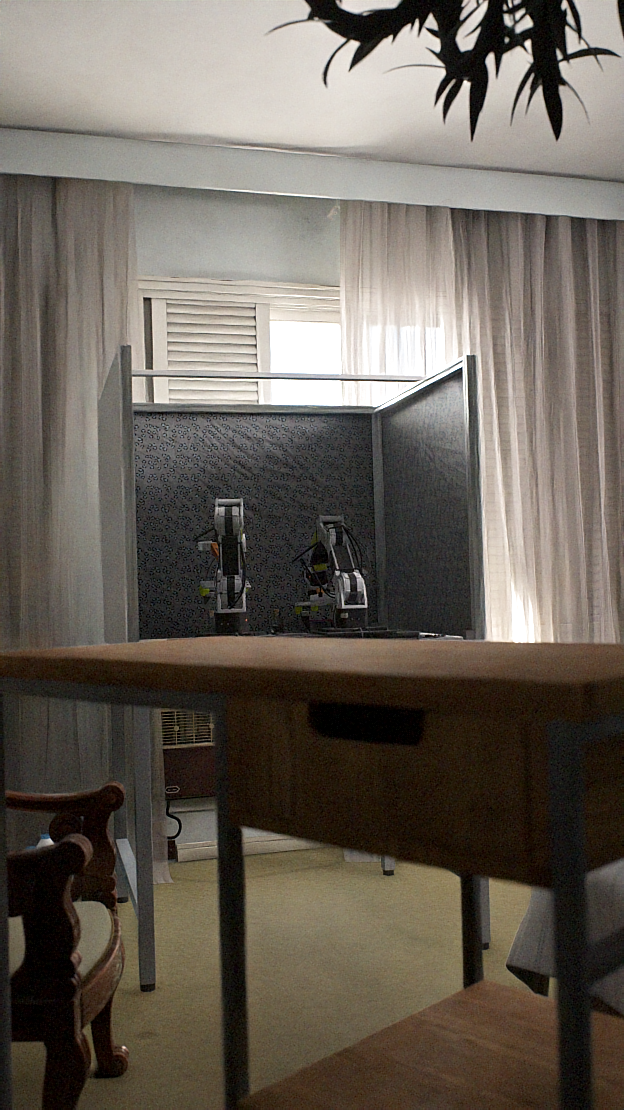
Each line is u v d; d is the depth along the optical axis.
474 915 1.572
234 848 1.240
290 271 4.377
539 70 1.760
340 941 3.173
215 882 3.854
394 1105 1.205
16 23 3.168
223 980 1.242
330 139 4.069
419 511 3.584
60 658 1.487
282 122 3.906
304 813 1.143
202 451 3.806
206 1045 2.474
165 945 3.184
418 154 4.236
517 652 1.307
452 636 3.289
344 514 3.931
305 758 1.142
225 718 1.239
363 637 3.003
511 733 0.958
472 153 4.242
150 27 3.216
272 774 1.178
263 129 3.961
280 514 3.870
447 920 3.339
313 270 4.405
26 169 3.859
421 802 1.031
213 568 3.801
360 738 1.339
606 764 1.013
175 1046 2.474
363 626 3.052
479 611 3.088
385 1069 1.295
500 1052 1.332
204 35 3.273
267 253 4.352
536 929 2.045
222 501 3.022
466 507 3.195
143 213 4.214
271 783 1.180
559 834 0.927
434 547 3.457
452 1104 1.203
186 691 1.308
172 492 3.774
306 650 1.474
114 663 1.395
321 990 2.792
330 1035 2.509
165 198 4.241
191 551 3.784
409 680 1.045
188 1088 2.262
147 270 4.211
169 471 3.774
